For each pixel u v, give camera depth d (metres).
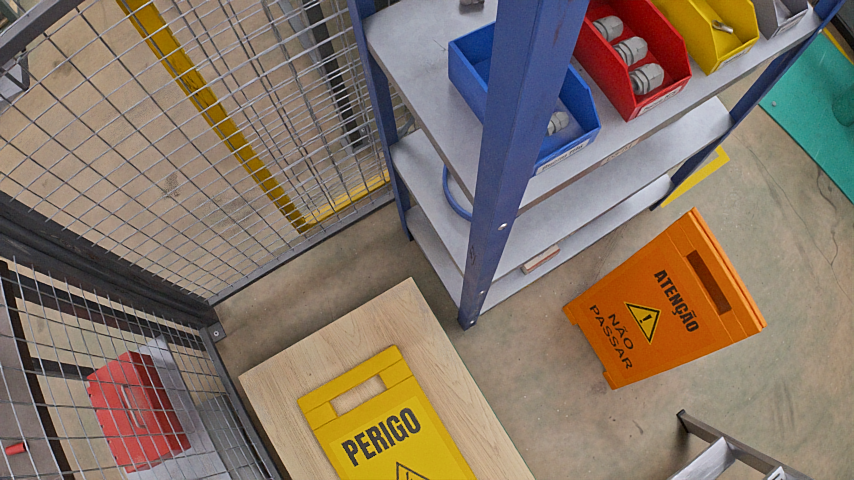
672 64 0.649
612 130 0.649
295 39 1.822
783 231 1.583
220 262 1.597
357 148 1.683
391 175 1.183
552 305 1.540
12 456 0.565
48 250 0.765
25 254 0.692
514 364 1.496
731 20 0.680
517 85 0.338
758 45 0.689
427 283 1.567
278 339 1.529
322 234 1.484
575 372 1.484
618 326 1.325
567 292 1.549
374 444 1.230
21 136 1.769
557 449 1.423
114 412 1.060
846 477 1.325
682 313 1.097
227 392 1.335
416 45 0.689
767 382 1.445
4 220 0.646
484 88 0.583
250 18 1.861
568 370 1.486
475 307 1.170
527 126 0.394
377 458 1.220
